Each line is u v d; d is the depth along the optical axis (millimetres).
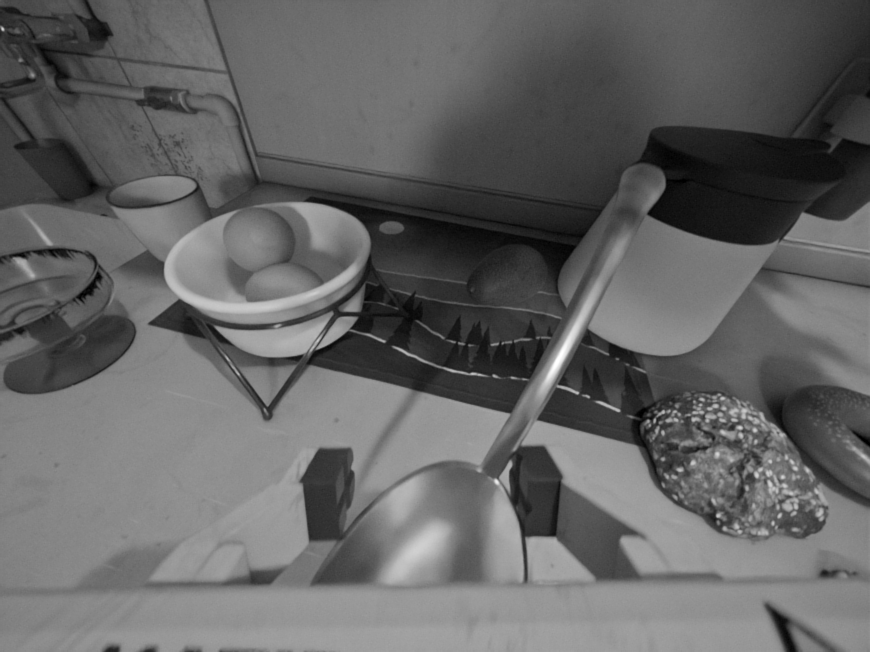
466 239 473
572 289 348
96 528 199
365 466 235
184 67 481
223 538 61
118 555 190
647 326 300
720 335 357
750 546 212
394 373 294
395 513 90
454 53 393
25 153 578
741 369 323
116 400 260
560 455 86
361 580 88
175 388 271
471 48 385
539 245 473
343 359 302
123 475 221
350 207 524
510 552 82
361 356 306
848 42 310
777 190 215
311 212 325
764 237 242
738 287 271
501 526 86
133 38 469
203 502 212
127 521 202
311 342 268
